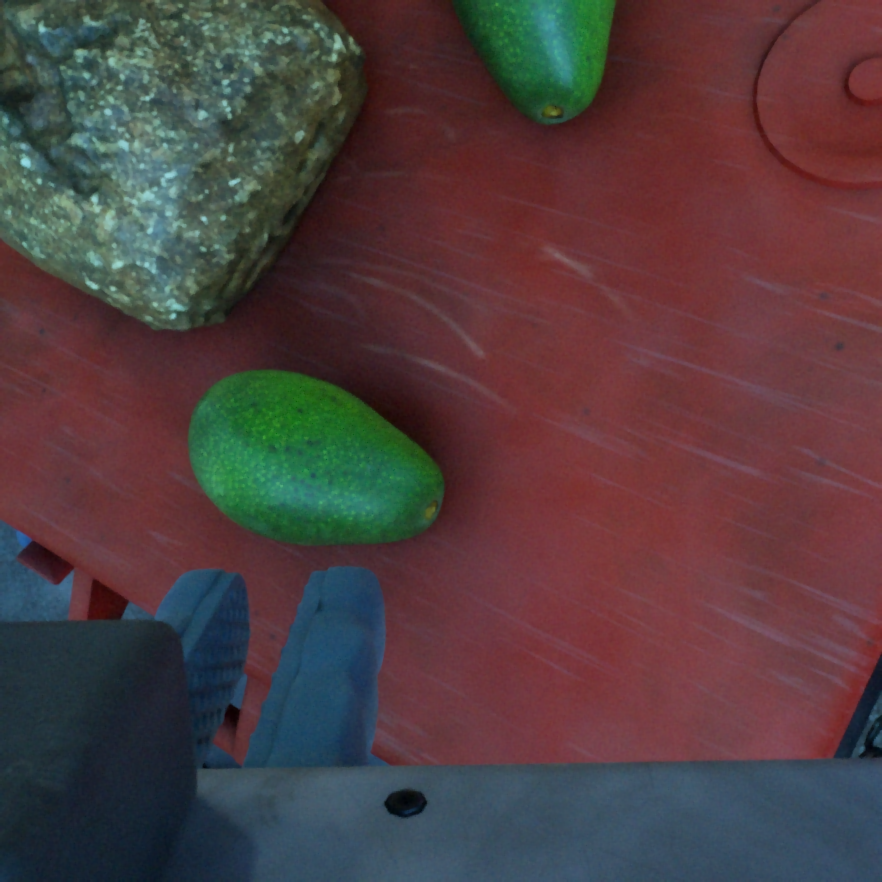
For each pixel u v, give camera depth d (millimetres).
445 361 307
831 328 261
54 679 71
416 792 88
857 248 262
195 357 349
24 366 383
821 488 256
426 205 319
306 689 127
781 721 251
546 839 81
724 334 273
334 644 140
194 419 274
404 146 327
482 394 300
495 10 267
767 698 253
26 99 290
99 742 64
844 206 265
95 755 63
